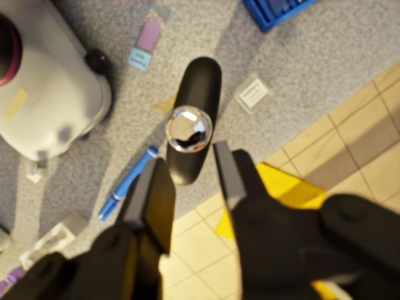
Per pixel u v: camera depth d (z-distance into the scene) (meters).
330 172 1.036
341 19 0.200
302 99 0.223
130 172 0.241
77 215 0.267
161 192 0.073
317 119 0.229
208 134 0.103
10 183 0.268
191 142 0.103
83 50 0.204
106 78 0.217
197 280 1.243
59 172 0.259
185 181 0.136
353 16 0.199
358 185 1.045
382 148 0.990
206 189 0.254
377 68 0.210
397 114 0.945
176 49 0.217
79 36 0.218
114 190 0.254
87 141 0.247
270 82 0.221
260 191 0.056
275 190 1.060
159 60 0.221
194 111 0.100
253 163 0.068
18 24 0.167
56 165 0.257
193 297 1.281
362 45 0.205
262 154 0.240
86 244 0.285
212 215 1.125
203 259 1.200
